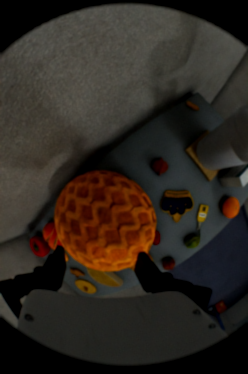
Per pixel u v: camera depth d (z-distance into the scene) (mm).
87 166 359
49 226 283
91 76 103
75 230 167
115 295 527
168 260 283
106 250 158
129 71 125
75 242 169
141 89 186
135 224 174
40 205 320
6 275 139
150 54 97
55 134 158
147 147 306
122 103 200
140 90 188
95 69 94
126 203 180
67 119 150
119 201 182
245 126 82
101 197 180
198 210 290
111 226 162
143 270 96
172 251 299
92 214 169
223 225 277
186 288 61
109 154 319
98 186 188
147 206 201
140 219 185
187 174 293
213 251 1063
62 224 178
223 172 277
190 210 293
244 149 108
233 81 257
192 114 287
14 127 83
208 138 206
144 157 307
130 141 311
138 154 309
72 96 117
